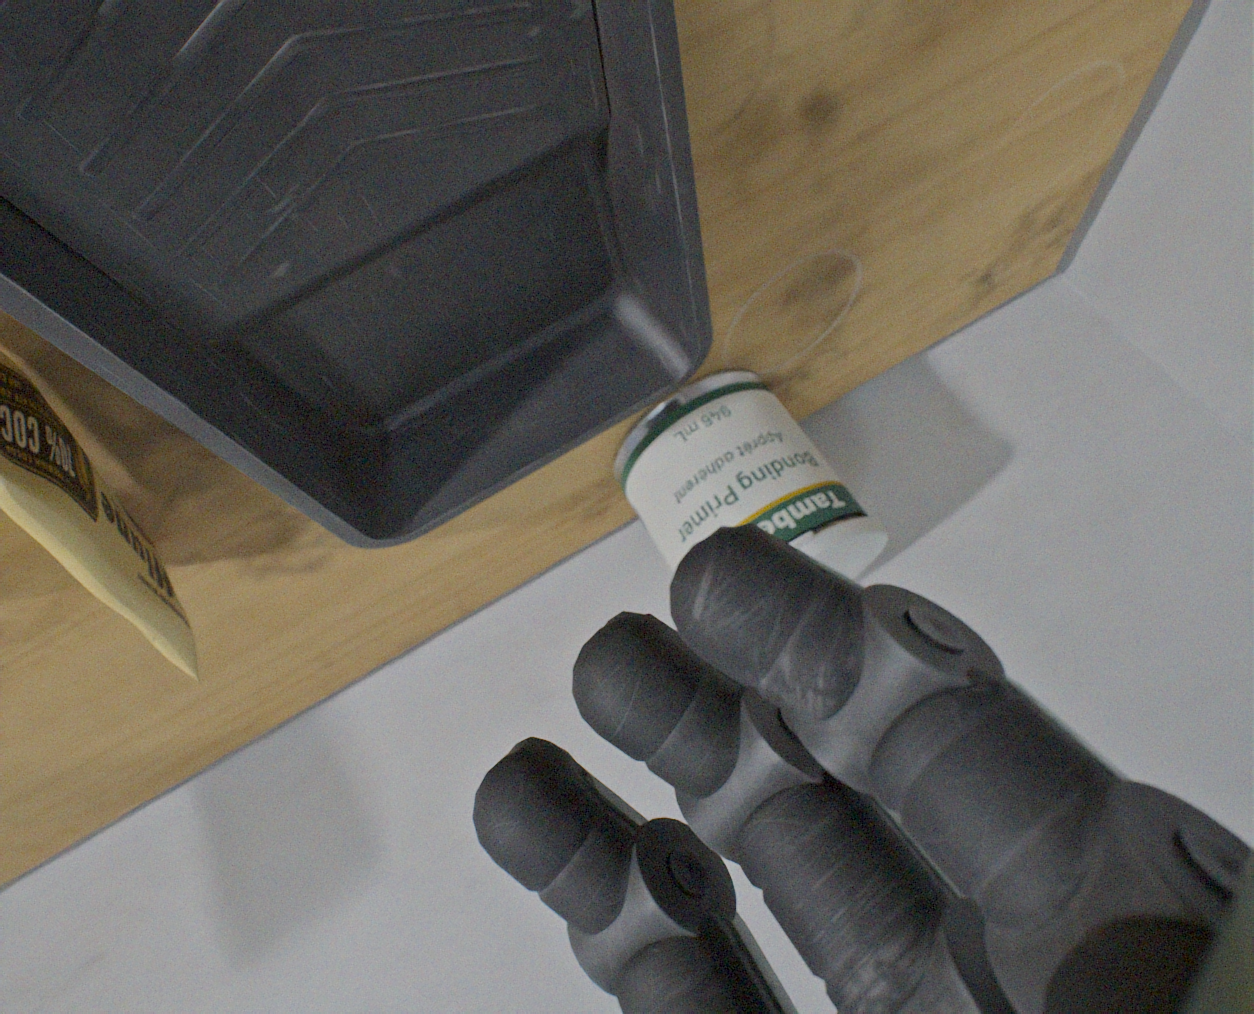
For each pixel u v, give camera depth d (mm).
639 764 518
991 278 524
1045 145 421
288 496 262
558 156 255
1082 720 483
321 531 377
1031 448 558
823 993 450
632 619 87
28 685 360
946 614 74
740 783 79
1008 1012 62
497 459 325
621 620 87
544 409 329
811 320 449
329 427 312
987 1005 61
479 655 566
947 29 313
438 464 327
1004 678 66
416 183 221
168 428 280
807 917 71
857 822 74
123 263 194
